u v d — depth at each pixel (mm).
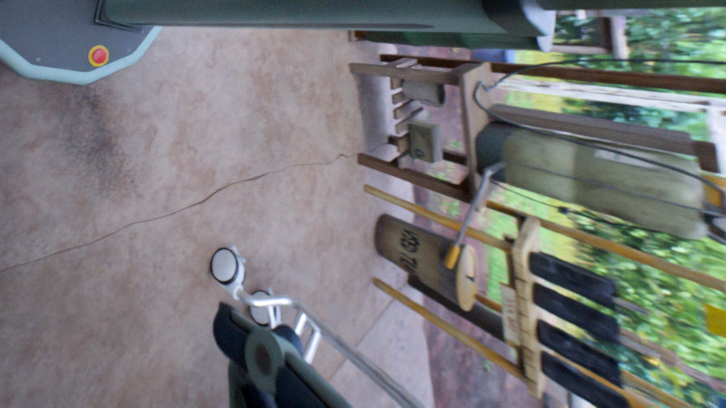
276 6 298
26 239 797
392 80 1508
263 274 1228
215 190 1131
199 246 1077
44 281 811
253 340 102
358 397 1502
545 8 189
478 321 1588
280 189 1315
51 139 846
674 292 3755
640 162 1004
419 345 1864
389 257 1619
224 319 113
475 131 1288
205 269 1083
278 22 326
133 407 912
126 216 944
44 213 823
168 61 1064
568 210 1096
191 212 1069
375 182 1729
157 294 980
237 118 1214
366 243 1637
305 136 1430
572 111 4247
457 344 2152
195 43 1131
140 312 944
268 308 948
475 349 1310
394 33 1484
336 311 1459
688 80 1062
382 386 809
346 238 1544
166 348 983
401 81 1549
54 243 831
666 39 3704
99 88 927
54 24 630
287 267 1304
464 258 1446
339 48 1633
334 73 1592
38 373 789
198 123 1112
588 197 1028
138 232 961
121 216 935
